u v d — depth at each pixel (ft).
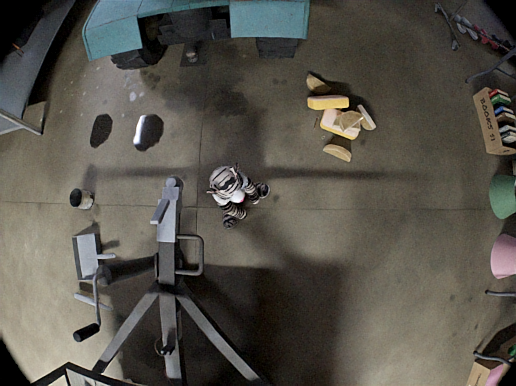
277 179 4.063
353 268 3.901
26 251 3.886
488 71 3.627
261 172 4.076
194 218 3.991
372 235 3.961
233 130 4.157
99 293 3.825
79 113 4.233
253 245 3.946
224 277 3.887
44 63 4.462
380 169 4.088
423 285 3.852
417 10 4.617
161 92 4.254
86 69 4.370
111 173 4.078
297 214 4.001
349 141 4.141
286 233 3.967
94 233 3.810
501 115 3.620
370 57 4.360
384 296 3.840
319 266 3.907
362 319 3.797
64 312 3.755
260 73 4.288
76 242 3.906
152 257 2.746
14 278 3.799
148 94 4.253
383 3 4.599
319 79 4.279
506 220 3.977
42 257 3.880
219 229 3.973
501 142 3.616
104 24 2.489
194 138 4.143
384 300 3.832
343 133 4.016
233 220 3.696
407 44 4.436
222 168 3.160
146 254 3.920
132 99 4.245
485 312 3.742
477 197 4.037
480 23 4.720
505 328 3.660
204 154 4.110
